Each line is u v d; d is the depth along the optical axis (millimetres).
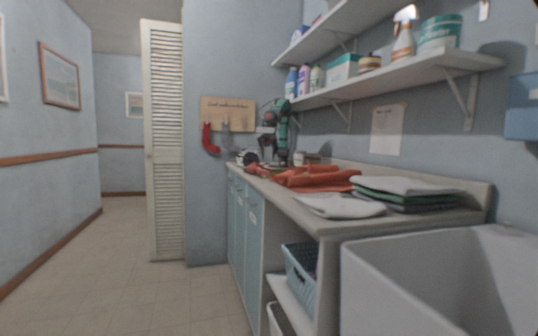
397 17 871
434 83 894
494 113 716
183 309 1478
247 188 1303
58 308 1439
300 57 1689
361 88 1046
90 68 2905
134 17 2583
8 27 1558
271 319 974
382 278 403
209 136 1854
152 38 1815
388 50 1102
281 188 979
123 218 3047
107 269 1882
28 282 1674
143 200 3923
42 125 1950
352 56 1074
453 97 829
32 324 1304
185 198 1868
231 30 1786
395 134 1069
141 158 4125
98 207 3122
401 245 592
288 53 1618
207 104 1799
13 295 1528
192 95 1772
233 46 1807
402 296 365
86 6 2381
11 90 1605
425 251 620
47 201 2007
